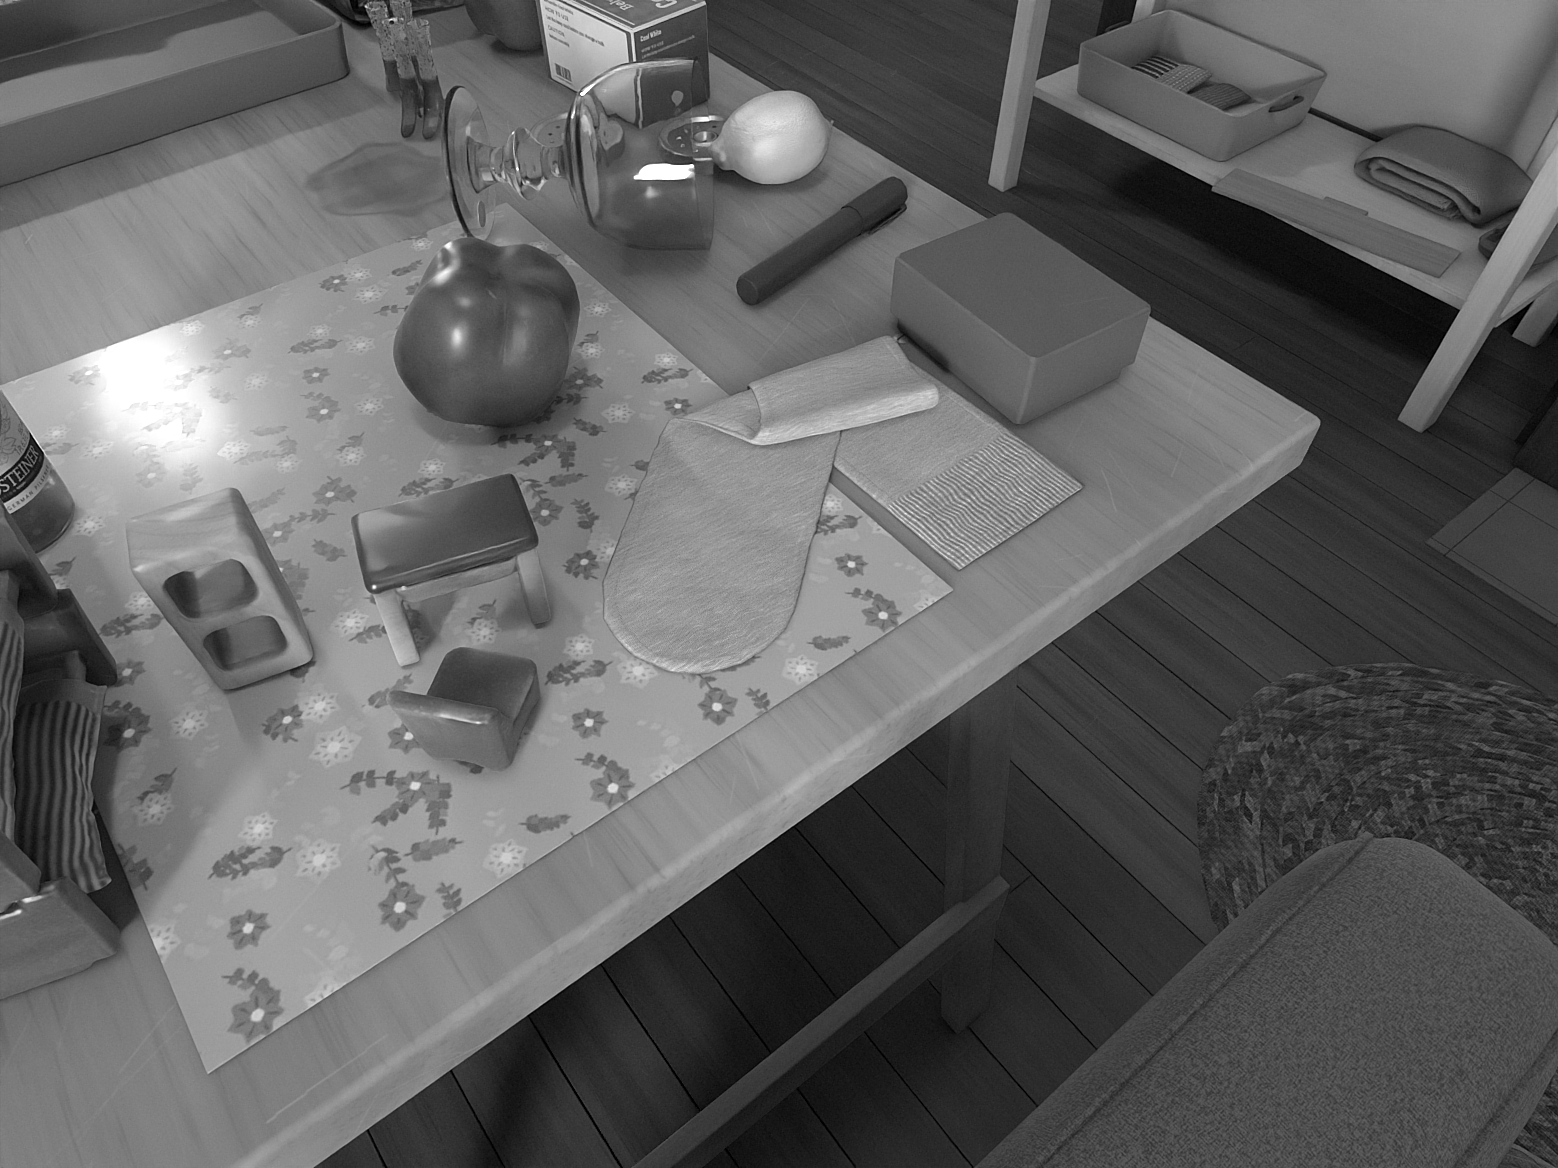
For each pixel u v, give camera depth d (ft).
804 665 1.366
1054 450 1.638
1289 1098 1.467
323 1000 1.094
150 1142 1.008
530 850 1.198
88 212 2.060
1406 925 1.628
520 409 1.588
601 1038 3.409
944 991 3.328
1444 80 5.729
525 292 1.516
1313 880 1.746
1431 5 5.614
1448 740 4.137
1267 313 5.953
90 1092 1.036
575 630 1.401
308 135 2.261
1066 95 6.376
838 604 1.432
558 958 1.138
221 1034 1.067
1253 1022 1.539
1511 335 5.835
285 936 1.133
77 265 1.944
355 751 1.280
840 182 2.149
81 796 1.154
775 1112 3.270
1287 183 5.731
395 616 1.298
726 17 8.467
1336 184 5.727
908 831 3.885
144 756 1.274
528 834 1.211
